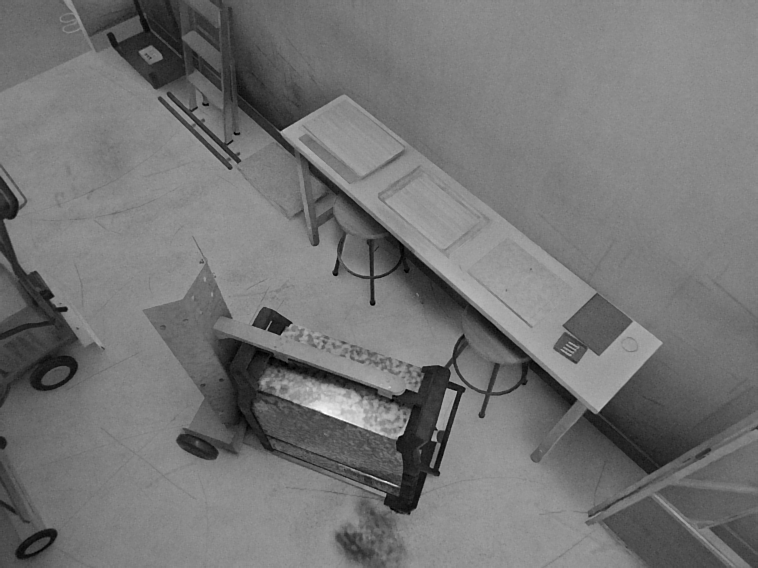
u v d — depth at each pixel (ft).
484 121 6.341
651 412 7.111
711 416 6.305
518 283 6.525
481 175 6.954
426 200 7.171
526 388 8.669
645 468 7.963
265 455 8.139
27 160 11.147
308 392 5.936
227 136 11.203
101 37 12.729
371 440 5.851
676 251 5.343
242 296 9.523
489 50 5.671
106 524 7.656
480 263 6.670
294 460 7.671
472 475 7.992
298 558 7.438
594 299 6.454
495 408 8.503
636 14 4.321
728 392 5.891
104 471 8.022
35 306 8.080
